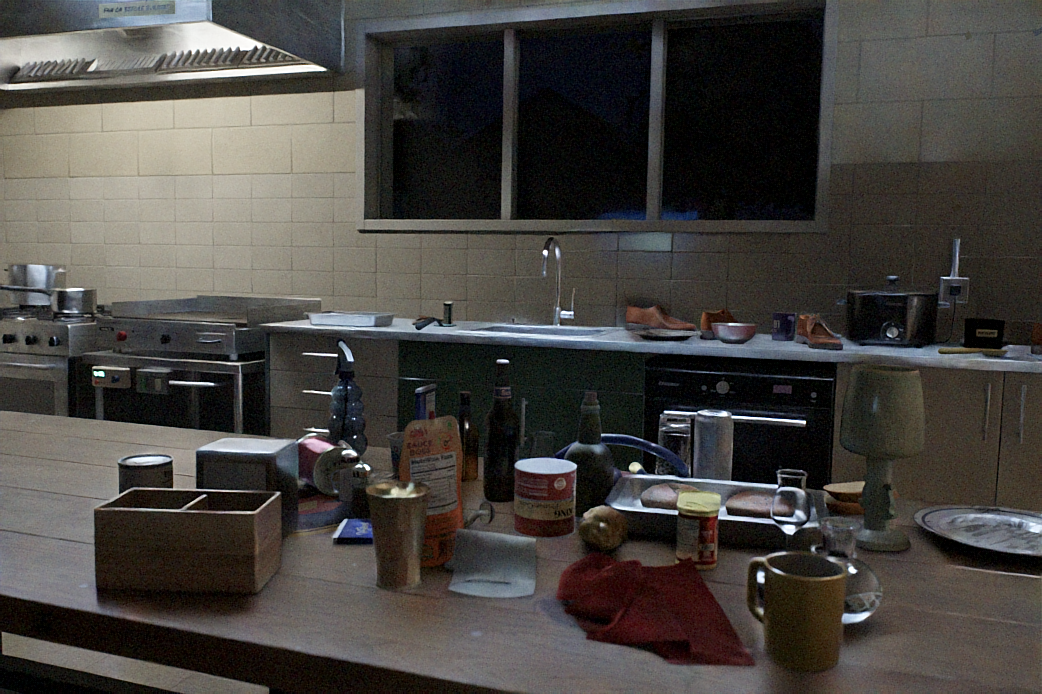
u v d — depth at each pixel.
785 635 0.884
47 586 1.068
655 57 3.518
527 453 3.094
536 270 3.664
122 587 1.060
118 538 1.055
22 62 4.448
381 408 3.272
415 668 0.872
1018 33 3.024
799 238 3.311
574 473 1.310
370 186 3.935
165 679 2.415
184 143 4.197
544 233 3.640
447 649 0.916
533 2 3.579
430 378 3.196
